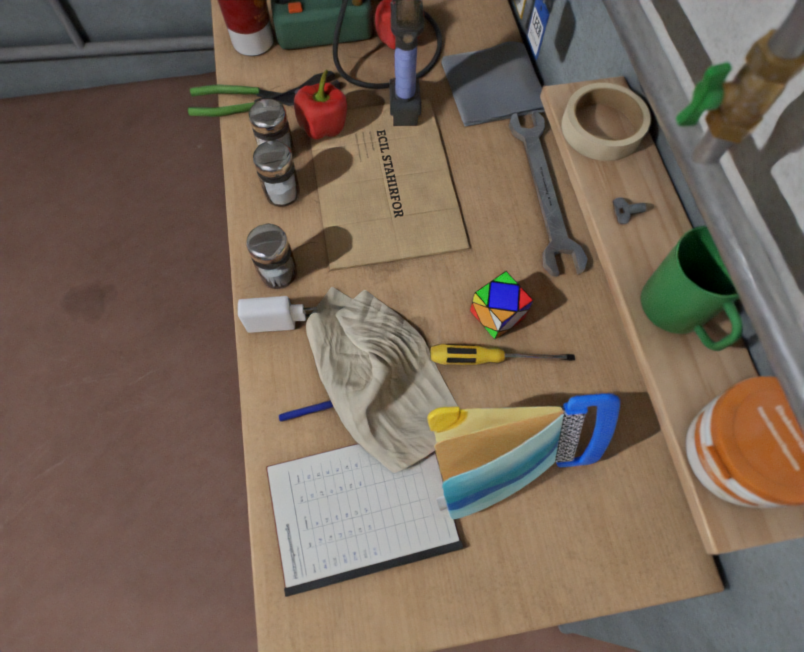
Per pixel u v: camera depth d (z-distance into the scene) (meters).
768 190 0.529
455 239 0.865
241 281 0.843
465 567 0.689
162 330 1.773
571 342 0.804
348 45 1.032
